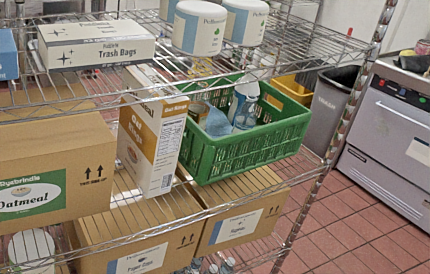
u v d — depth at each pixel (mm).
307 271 1522
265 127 849
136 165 869
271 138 892
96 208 775
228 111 1198
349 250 1624
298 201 1940
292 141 943
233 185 1069
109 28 684
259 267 1547
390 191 1841
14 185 669
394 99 1782
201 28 665
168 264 983
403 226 1764
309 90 2830
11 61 569
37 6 2990
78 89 910
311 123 2358
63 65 608
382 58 1892
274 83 2693
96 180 737
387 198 1856
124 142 930
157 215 937
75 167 702
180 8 691
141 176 846
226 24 763
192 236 960
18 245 825
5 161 639
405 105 1725
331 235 1708
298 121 897
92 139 711
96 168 722
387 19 751
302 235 1713
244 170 896
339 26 2636
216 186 1067
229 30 758
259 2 764
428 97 1621
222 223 1010
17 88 3250
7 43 595
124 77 891
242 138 832
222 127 1063
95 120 777
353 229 1740
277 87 2665
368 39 2410
